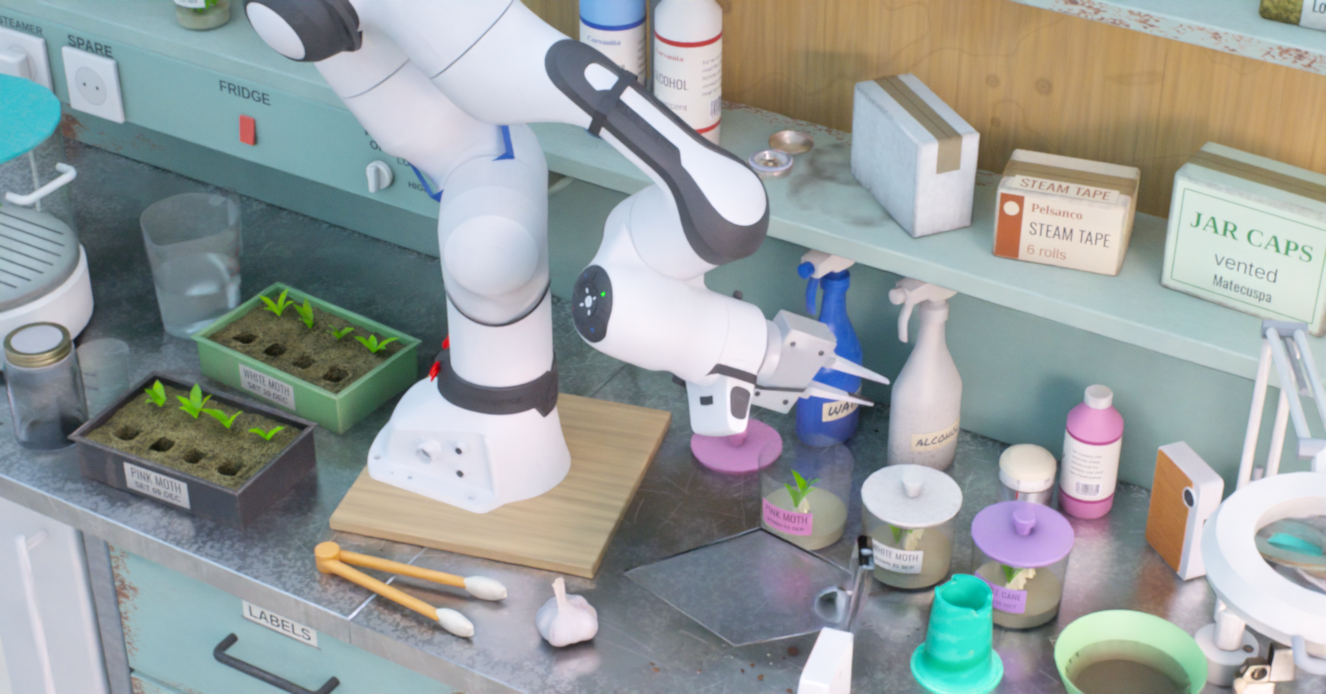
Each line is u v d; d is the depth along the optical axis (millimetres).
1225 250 2140
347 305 2770
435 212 2555
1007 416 2522
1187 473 2286
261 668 2438
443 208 2226
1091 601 2309
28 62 2778
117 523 2397
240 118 2639
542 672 2206
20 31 2772
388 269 2843
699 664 2219
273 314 2666
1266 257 2118
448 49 1983
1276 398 2331
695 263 2043
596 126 1988
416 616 2274
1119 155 2358
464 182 2226
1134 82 2308
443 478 2428
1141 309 2167
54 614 2615
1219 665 2190
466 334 2323
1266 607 1606
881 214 2316
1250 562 1641
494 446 2372
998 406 2521
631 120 1988
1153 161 2341
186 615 2463
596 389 2623
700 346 2060
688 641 2248
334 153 2593
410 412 2420
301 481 2464
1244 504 1699
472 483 2414
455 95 2016
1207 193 2122
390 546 2369
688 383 2127
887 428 2564
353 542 2374
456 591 2308
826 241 2288
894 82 2326
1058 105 2366
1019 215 2211
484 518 2388
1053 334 2435
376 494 2421
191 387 2520
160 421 2478
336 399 2502
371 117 2177
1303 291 2112
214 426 2472
